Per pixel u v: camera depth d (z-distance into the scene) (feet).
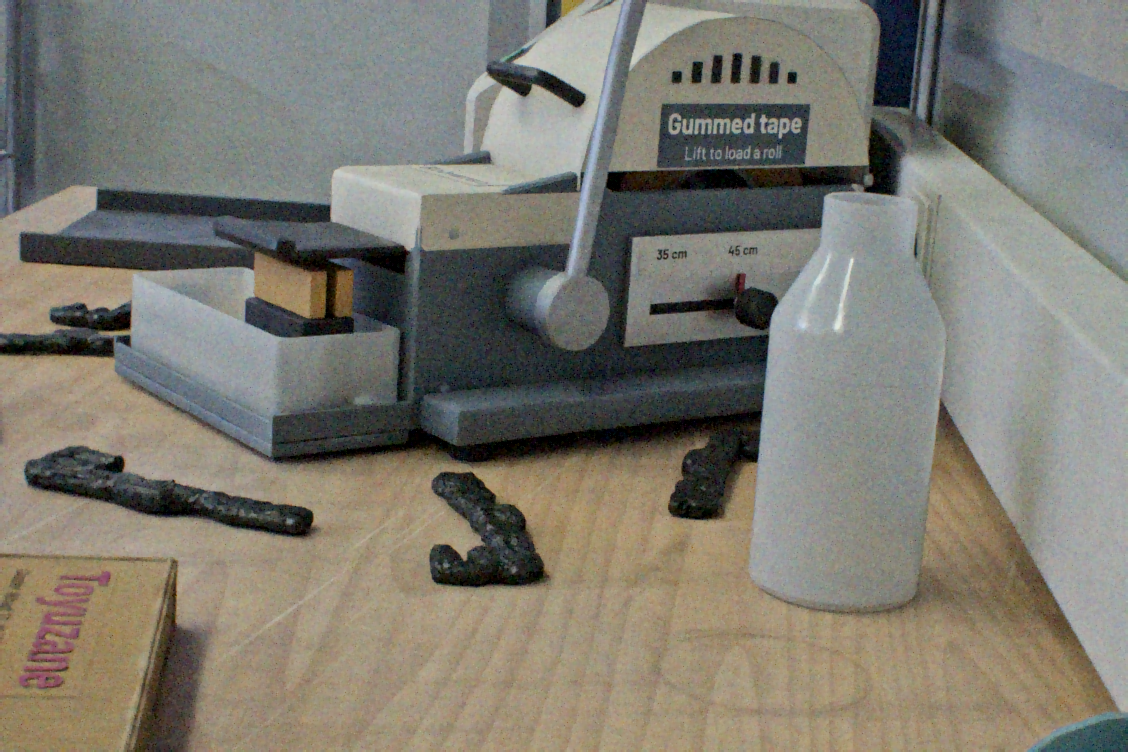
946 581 2.871
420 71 10.887
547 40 3.673
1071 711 2.420
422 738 2.214
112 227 5.178
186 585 2.642
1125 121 3.383
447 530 2.946
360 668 2.401
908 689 2.454
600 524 3.025
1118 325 2.649
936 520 3.164
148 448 3.262
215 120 10.997
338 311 3.272
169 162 11.061
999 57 4.650
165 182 11.086
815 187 3.757
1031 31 4.282
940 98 5.536
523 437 3.339
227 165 11.049
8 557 2.446
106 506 2.948
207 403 3.371
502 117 3.630
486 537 2.873
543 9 10.783
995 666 2.551
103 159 11.074
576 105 3.469
